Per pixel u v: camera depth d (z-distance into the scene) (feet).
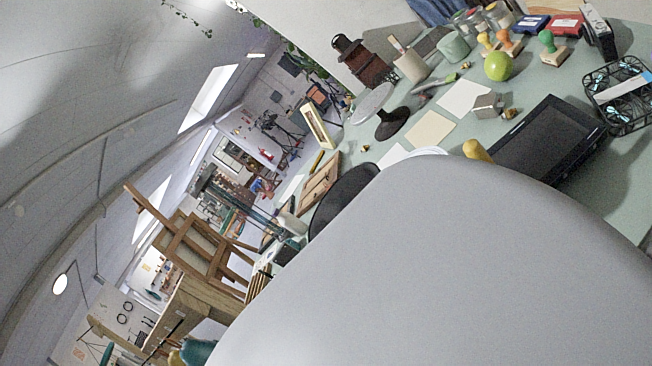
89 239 7.180
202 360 0.615
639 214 0.312
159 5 3.964
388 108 2.788
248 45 13.498
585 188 0.572
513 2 3.304
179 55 6.940
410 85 2.663
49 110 2.471
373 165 0.749
